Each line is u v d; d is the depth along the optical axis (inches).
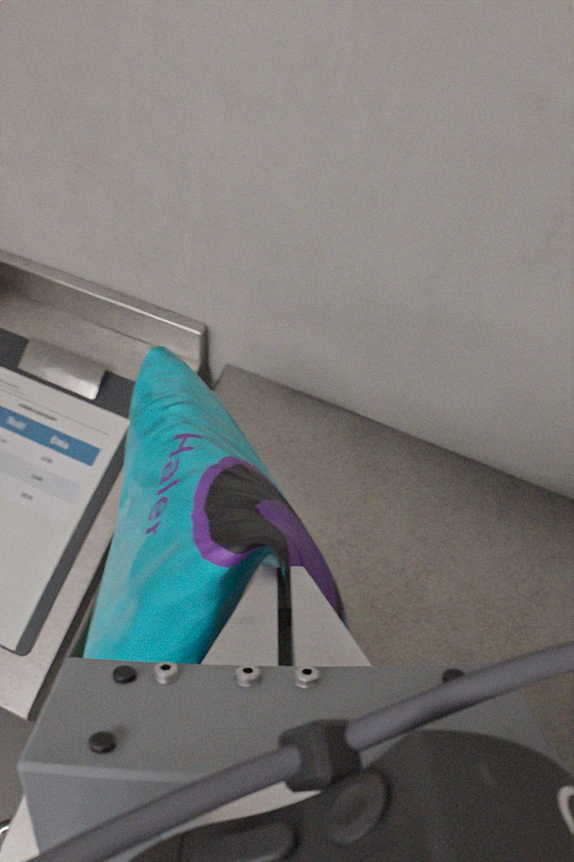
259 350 28.54
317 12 14.59
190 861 3.84
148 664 6.63
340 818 3.63
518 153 16.03
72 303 29.39
